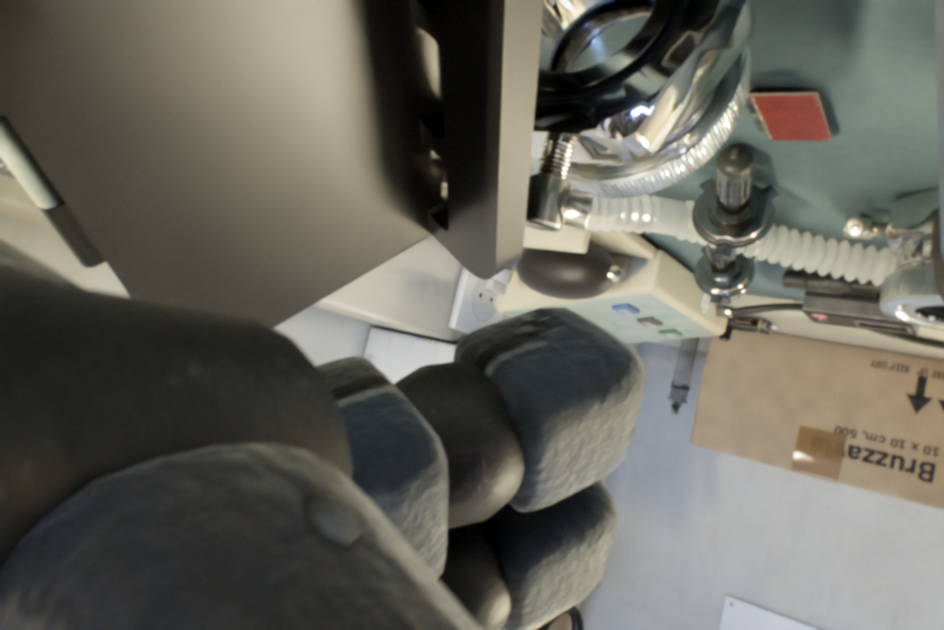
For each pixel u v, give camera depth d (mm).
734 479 1256
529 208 184
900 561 1100
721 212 376
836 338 816
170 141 131
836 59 253
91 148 90
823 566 1155
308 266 180
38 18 77
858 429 810
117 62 115
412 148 176
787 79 274
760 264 561
